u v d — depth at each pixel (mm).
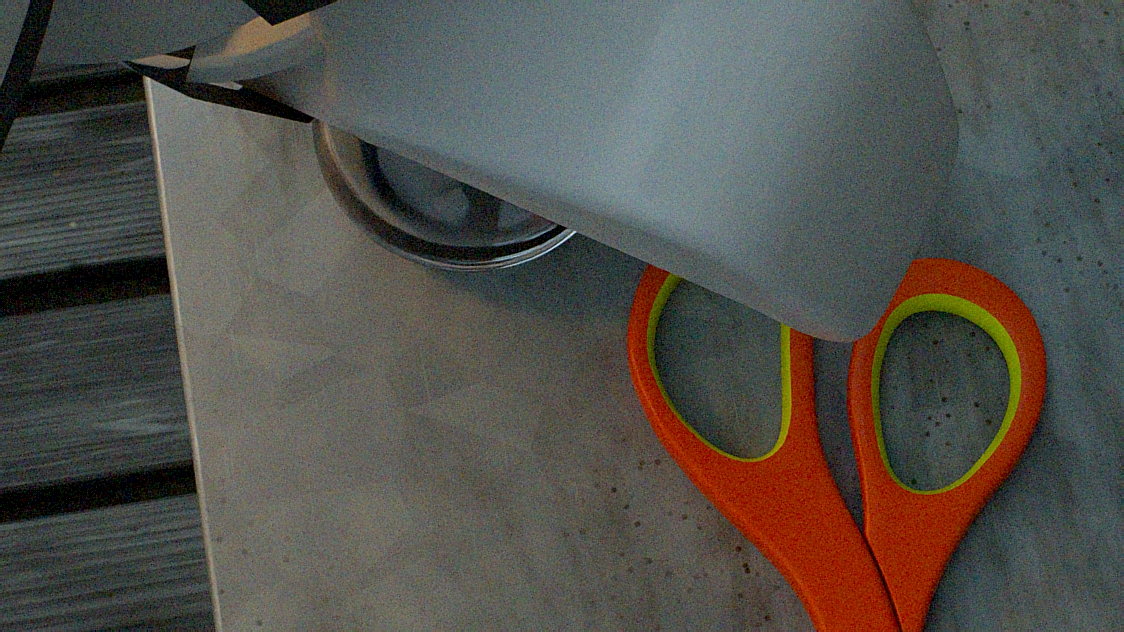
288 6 401
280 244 617
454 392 608
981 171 631
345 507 599
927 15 643
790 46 430
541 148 427
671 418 601
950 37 641
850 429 607
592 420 608
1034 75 640
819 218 444
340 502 599
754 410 611
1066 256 626
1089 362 619
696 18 428
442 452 604
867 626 589
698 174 426
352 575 594
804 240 442
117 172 1554
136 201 1549
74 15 392
